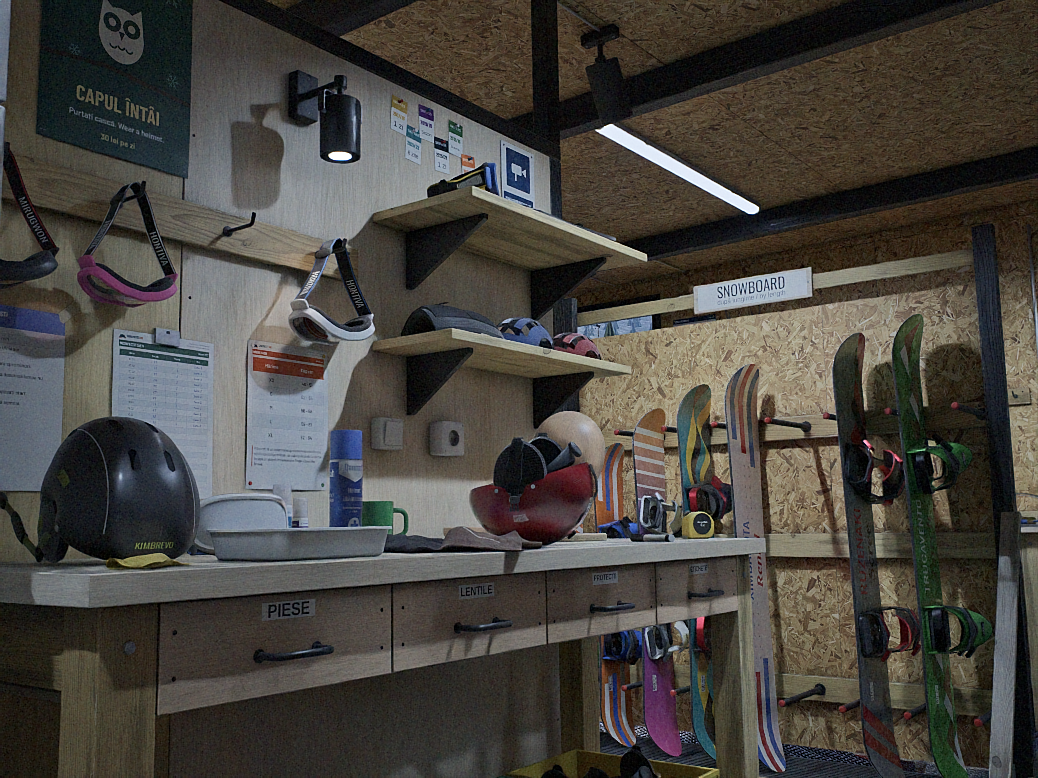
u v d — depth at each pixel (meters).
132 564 1.219
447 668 2.403
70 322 1.728
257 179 2.079
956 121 4.224
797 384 4.056
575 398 4.663
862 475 3.693
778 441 4.083
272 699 1.992
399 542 1.698
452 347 2.271
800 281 4.074
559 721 2.739
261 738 1.963
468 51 3.473
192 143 1.959
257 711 1.961
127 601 1.119
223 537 1.439
